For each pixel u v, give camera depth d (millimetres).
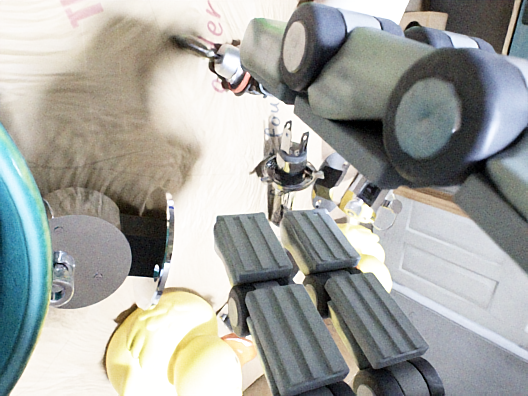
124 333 210
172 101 197
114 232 154
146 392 201
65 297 144
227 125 230
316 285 112
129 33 170
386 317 100
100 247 154
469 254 2038
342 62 57
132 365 200
